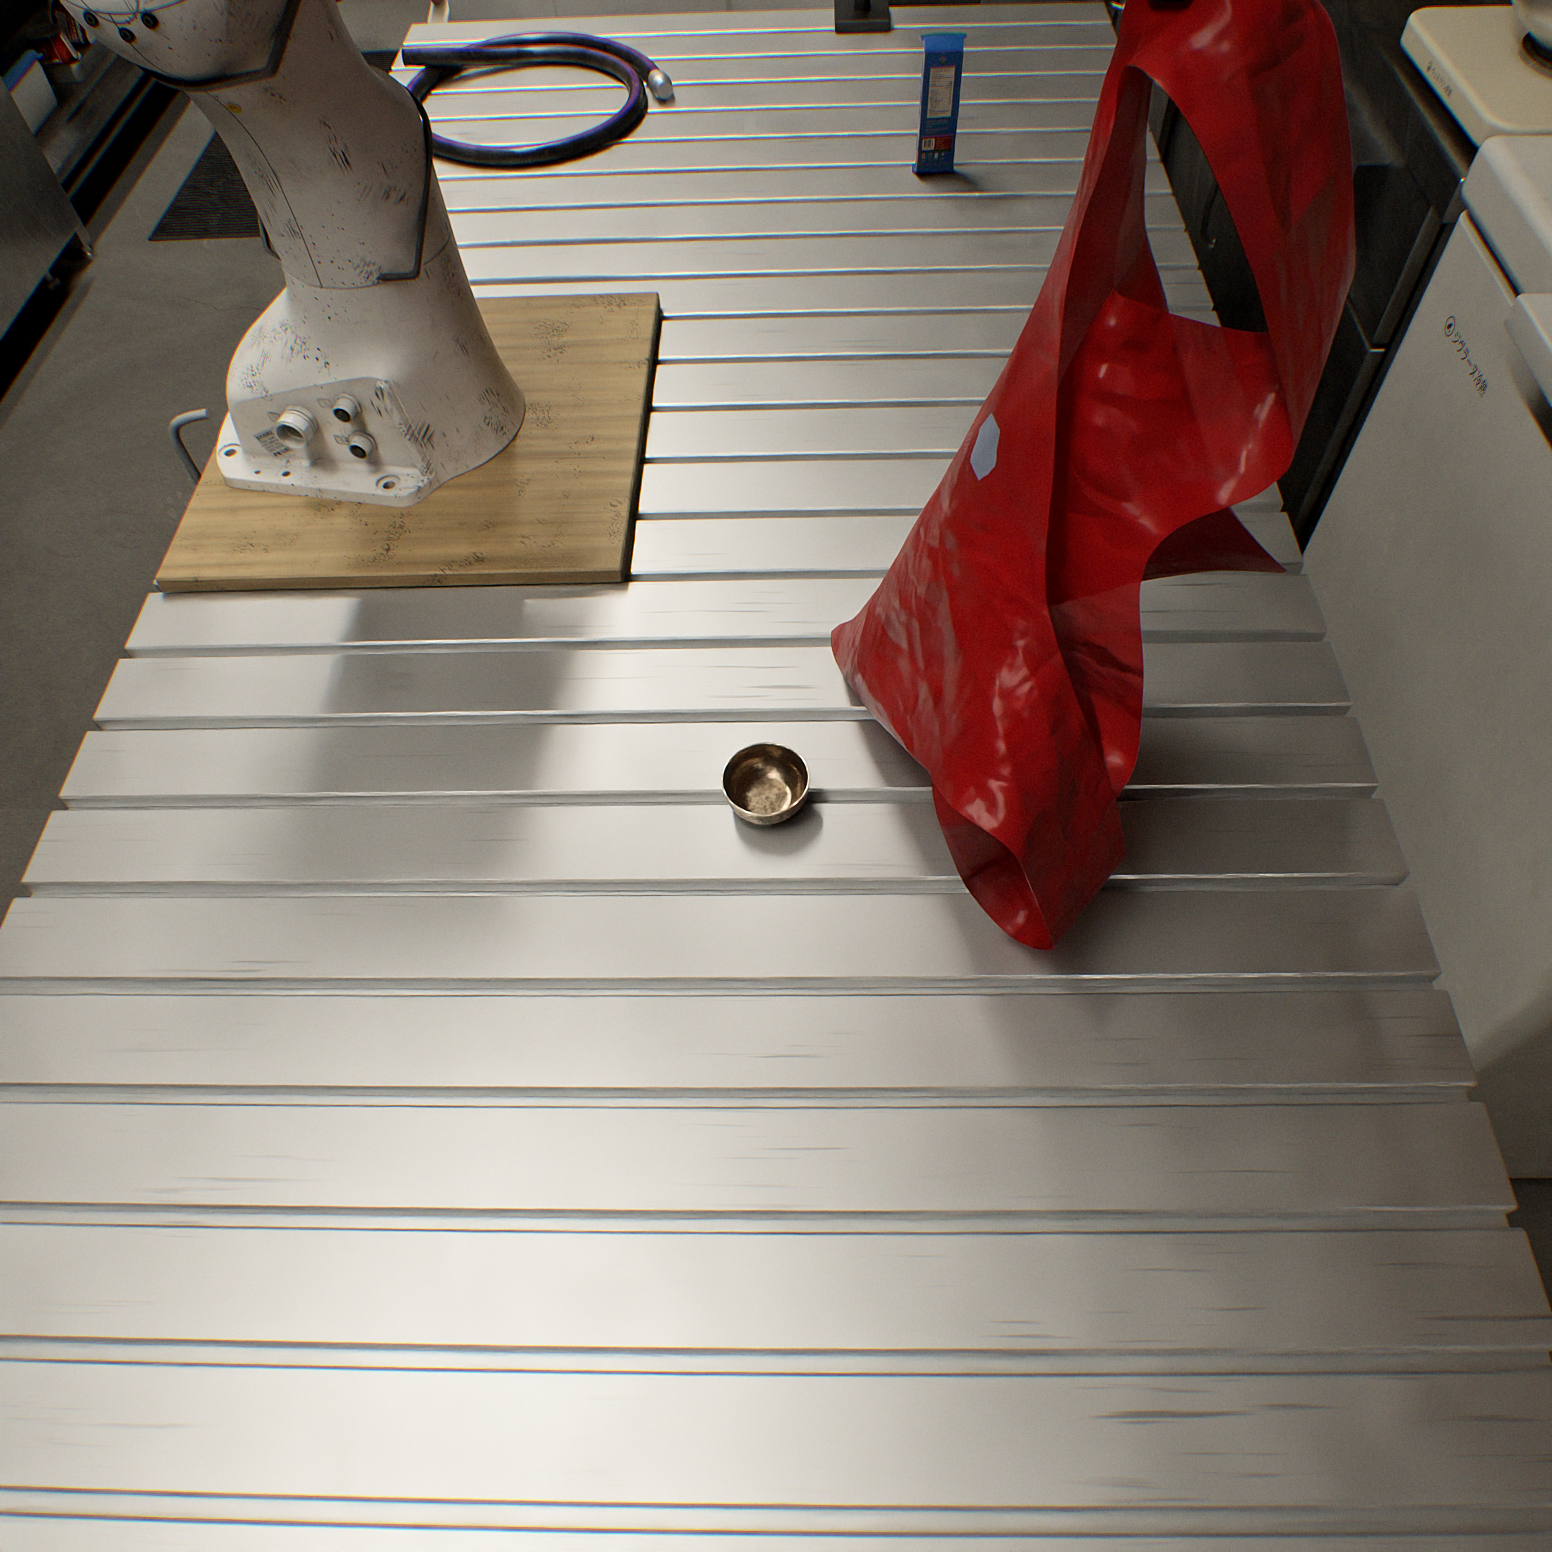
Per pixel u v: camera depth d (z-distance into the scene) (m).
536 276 0.952
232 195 2.511
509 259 0.968
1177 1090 0.547
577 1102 0.563
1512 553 0.838
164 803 0.668
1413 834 0.989
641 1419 0.472
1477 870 0.889
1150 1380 0.474
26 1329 0.499
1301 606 0.715
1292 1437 0.460
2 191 2.052
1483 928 0.880
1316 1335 0.481
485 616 0.733
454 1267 0.509
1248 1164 0.522
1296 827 0.624
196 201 2.508
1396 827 1.019
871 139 1.064
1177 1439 0.461
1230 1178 0.519
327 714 0.692
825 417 0.833
